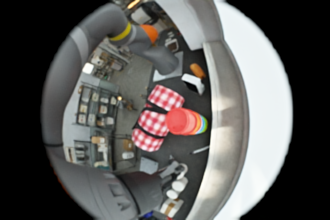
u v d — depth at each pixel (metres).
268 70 0.059
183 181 0.421
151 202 0.063
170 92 0.430
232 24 0.100
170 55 0.573
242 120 0.243
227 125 0.278
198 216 0.197
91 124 2.157
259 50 0.059
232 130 0.262
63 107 0.058
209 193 0.238
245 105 0.218
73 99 1.676
